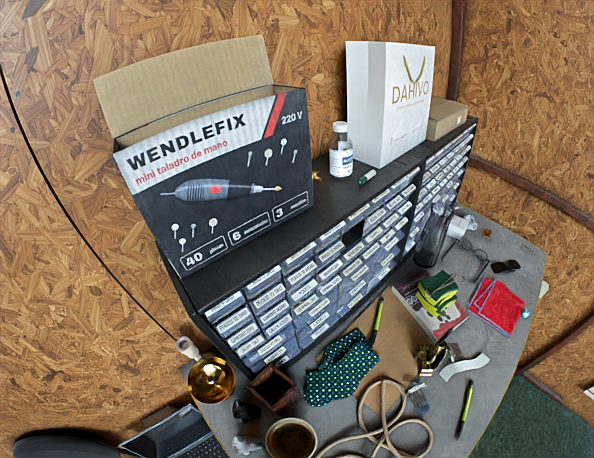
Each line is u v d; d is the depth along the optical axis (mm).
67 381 308
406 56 333
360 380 467
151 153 191
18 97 139
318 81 406
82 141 220
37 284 231
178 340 435
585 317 552
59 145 200
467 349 470
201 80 247
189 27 236
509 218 821
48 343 263
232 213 280
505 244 698
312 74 391
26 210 194
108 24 172
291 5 297
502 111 665
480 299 560
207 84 252
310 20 330
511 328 462
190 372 445
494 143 753
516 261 630
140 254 341
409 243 715
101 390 379
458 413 358
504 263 639
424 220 752
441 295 496
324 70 402
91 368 344
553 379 732
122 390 423
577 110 410
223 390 437
